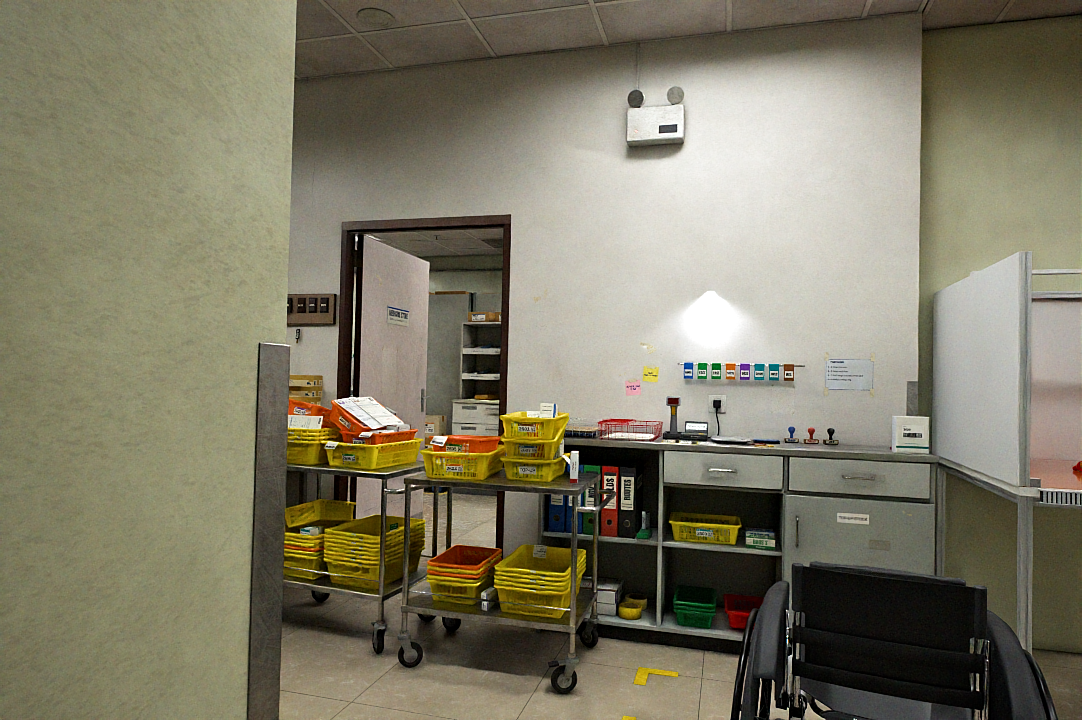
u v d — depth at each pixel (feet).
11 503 1.391
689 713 7.859
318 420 10.176
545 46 11.505
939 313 10.086
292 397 12.212
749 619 5.645
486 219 11.938
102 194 1.580
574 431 10.330
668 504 10.798
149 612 1.729
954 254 10.494
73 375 1.518
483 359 24.046
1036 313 10.030
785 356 10.582
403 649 8.864
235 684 2.039
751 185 10.784
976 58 10.483
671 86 11.161
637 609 10.073
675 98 10.868
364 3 10.305
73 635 1.529
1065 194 10.123
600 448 11.274
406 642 8.872
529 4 10.224
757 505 10.594
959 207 10.492
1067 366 9.898
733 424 10.762
